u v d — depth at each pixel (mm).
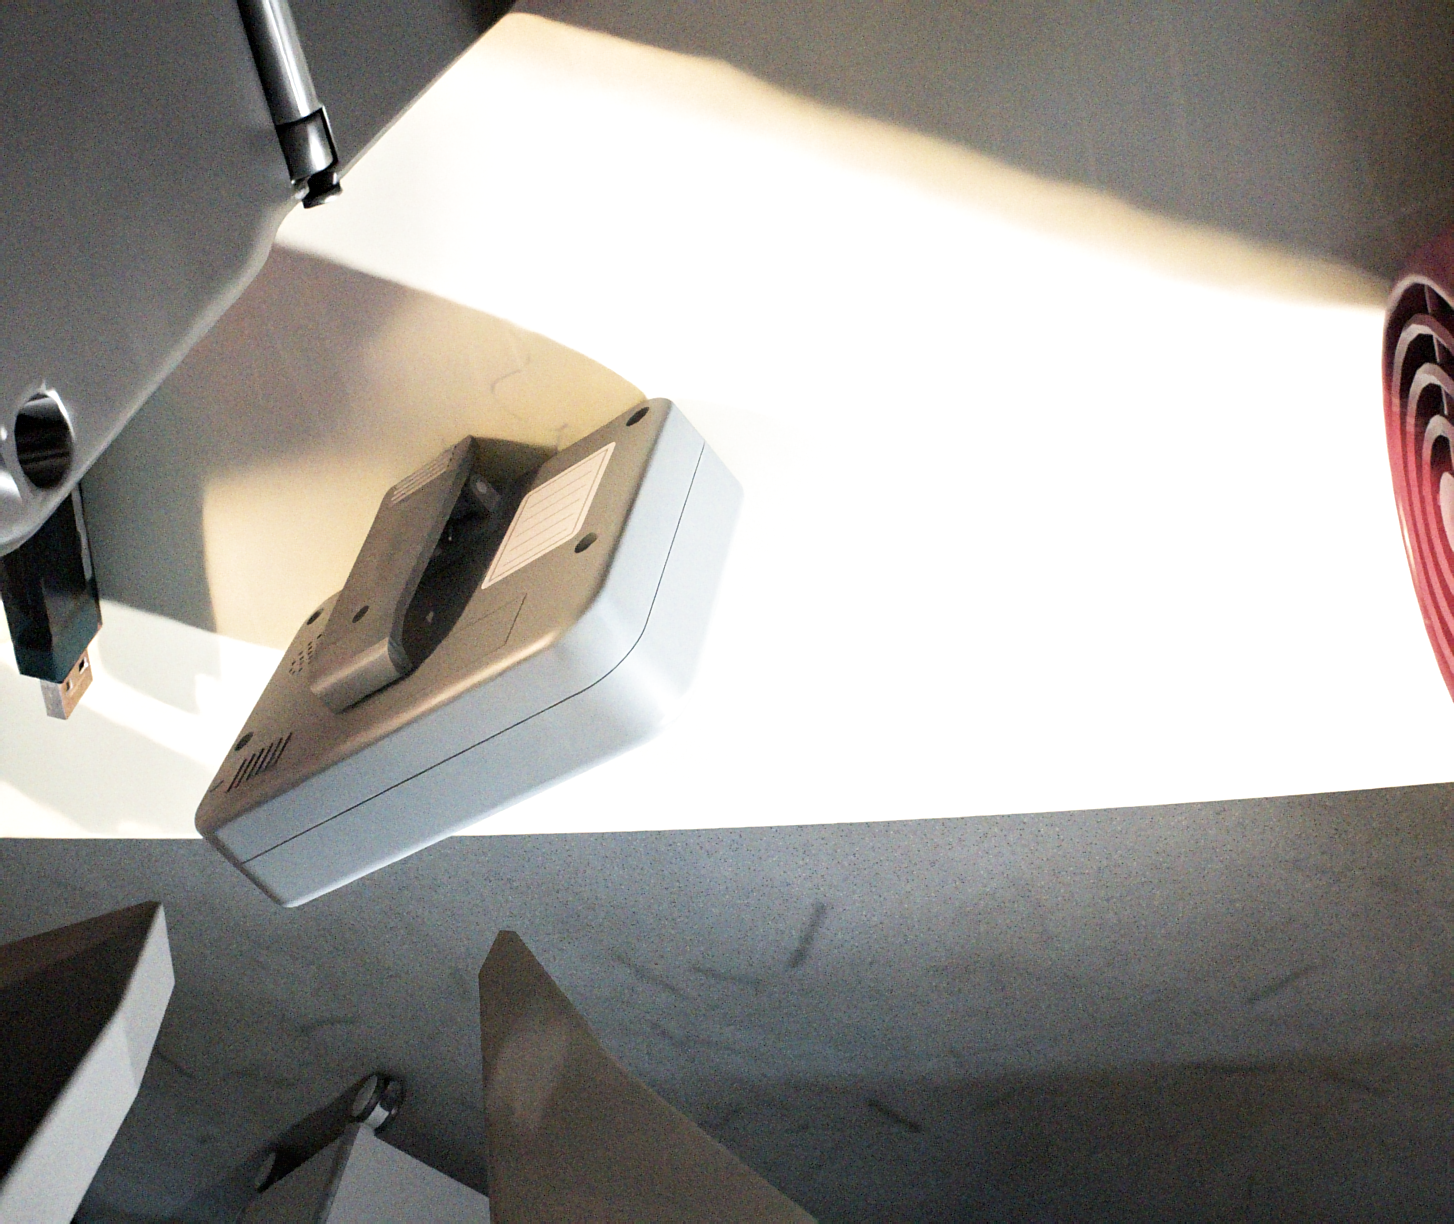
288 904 218
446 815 200
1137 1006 1649
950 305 208
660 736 264
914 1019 1713
